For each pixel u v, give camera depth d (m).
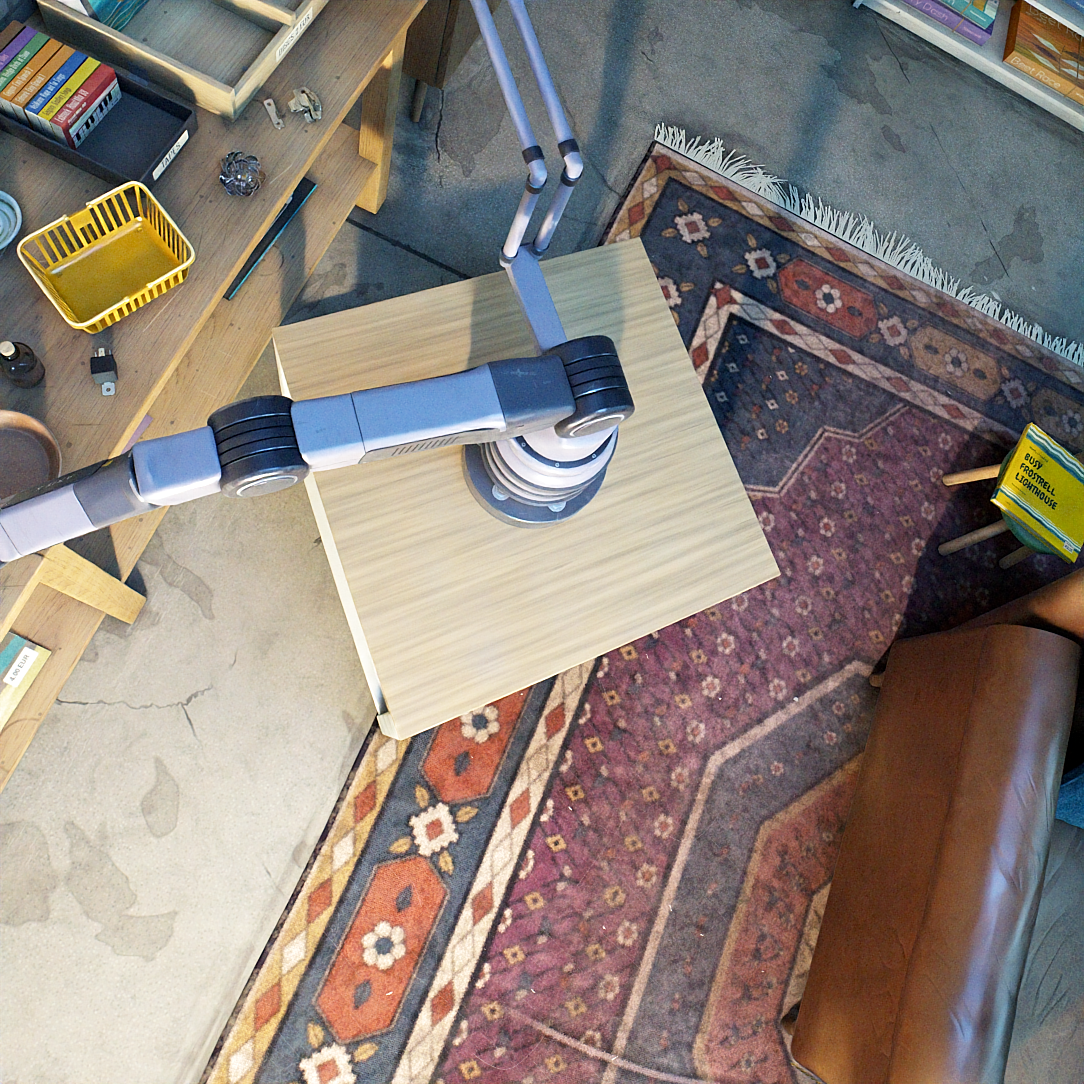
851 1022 1.504
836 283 2.524
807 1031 1.599
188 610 1.676
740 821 1.893
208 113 1.339
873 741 1.888
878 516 2.298
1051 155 3.049
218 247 1.271
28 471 1.073
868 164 2.736
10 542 0.809
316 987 1.513
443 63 2.006
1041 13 3.101
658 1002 1.699
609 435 1.171
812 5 2.911
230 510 1.772
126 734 1.560
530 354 1.463
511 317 1.475
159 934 1.462
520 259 1.309
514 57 2.433
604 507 1.412
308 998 1.502
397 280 2.085
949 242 2.735
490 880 1.682
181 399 1.619
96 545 1.478
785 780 1.961
